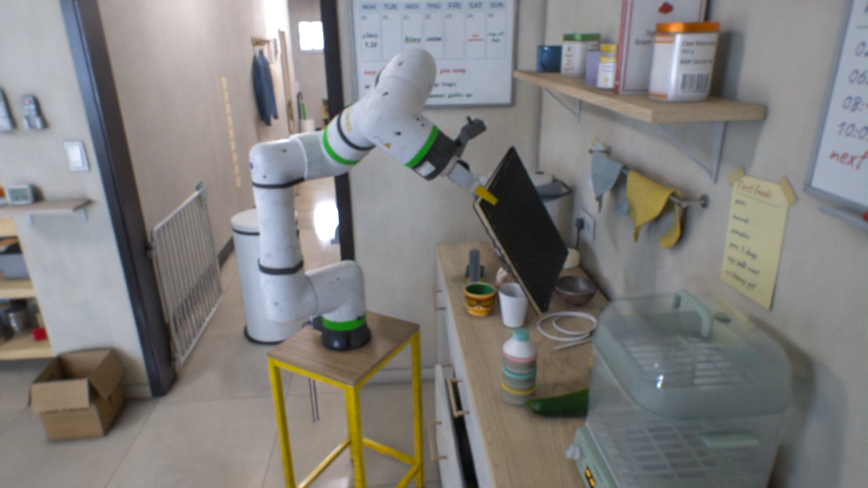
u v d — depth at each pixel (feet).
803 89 2.761
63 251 7.697
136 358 8.365
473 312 5.076
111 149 7.274
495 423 3.679
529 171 6.186
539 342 4.622
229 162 14.543
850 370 2.551
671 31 3.172
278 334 9.939
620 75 3.639
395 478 6.931
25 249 7.646
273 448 7.477
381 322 6.010
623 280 5.042
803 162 2.783
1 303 10.461
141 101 9.496
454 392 5.417
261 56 17.861
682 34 3.143
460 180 3.746
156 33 10.250
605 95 3.678
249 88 17.019
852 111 2.435
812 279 2.758
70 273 7.817
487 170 7.760
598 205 5.045
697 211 3.769
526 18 7.094
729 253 3.424
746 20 3.170
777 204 2.978
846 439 2.592
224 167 14.084
